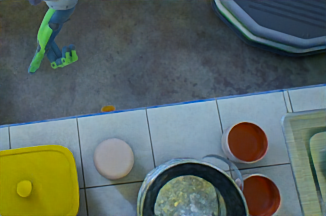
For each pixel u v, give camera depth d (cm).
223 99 111.4
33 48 210.3
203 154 108.3
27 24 213.8
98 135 111.6
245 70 199.1
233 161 106.1
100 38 208.8
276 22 177.2
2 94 205.7
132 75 202.9
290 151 106.4
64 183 102.2
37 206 101.2
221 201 100.9
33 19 214.2
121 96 200.8
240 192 77.3
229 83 198.2
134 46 206.4
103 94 201.7
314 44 174.3
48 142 112.2
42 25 104.9
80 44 208.9
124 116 112.3
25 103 203.7
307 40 174.4
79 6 214.0
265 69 198.4
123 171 101.2
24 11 215.7
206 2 209.0
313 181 104.3
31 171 103.3
